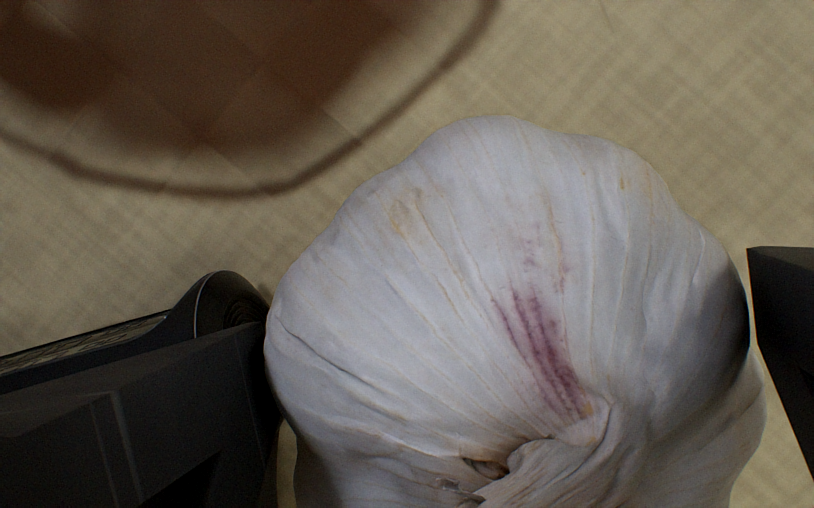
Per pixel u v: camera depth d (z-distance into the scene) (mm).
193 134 230
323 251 147
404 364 137
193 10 222
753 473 231
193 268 241
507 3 210
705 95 209
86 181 239
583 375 135
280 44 221
